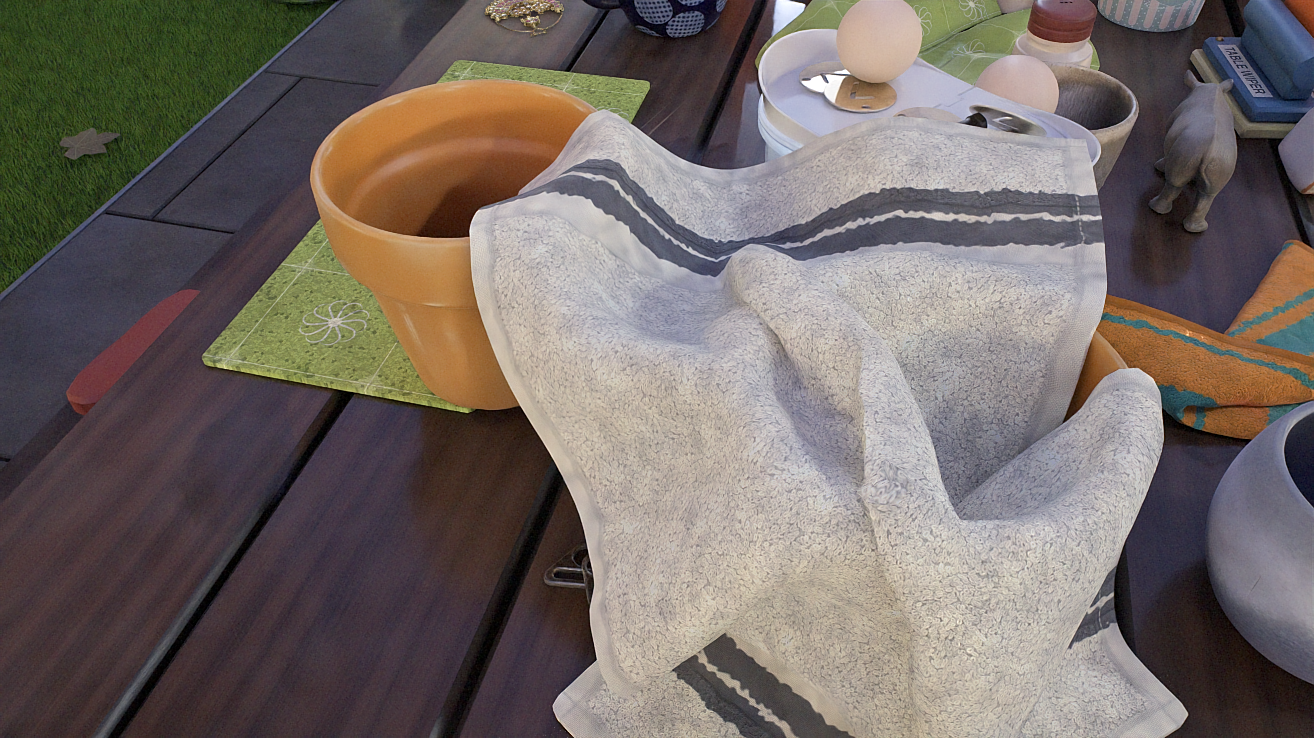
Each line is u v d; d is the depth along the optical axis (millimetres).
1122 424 335
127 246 1921
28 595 453
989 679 307
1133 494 318
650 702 405
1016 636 302
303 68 2434
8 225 1975
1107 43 824
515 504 486
